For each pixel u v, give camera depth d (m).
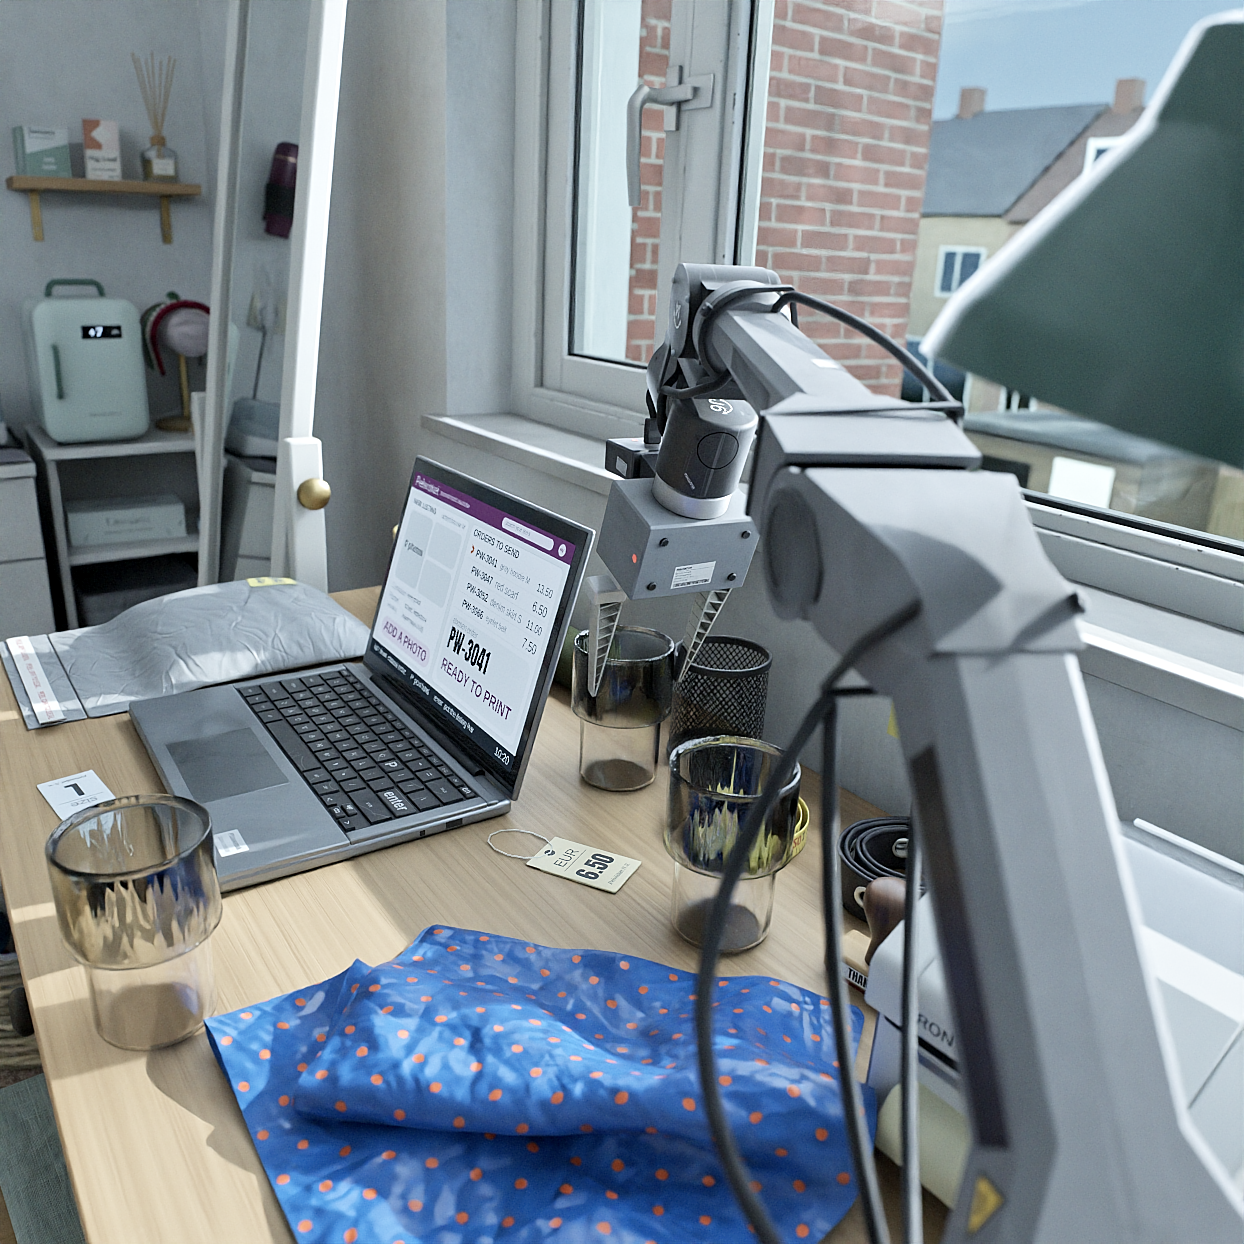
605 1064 0.494
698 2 1.036
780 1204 0.454
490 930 0.643
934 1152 0.442
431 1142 0.475
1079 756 0.292
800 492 0.369
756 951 0.635
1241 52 0.254
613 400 1.299
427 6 1.296
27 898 0.644
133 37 2.054
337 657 1.023
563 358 1.377
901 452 0.392
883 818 0.730
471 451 1.386
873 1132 0.453
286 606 1.052
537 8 1.270
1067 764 0.291
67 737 0.856
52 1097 0.494
